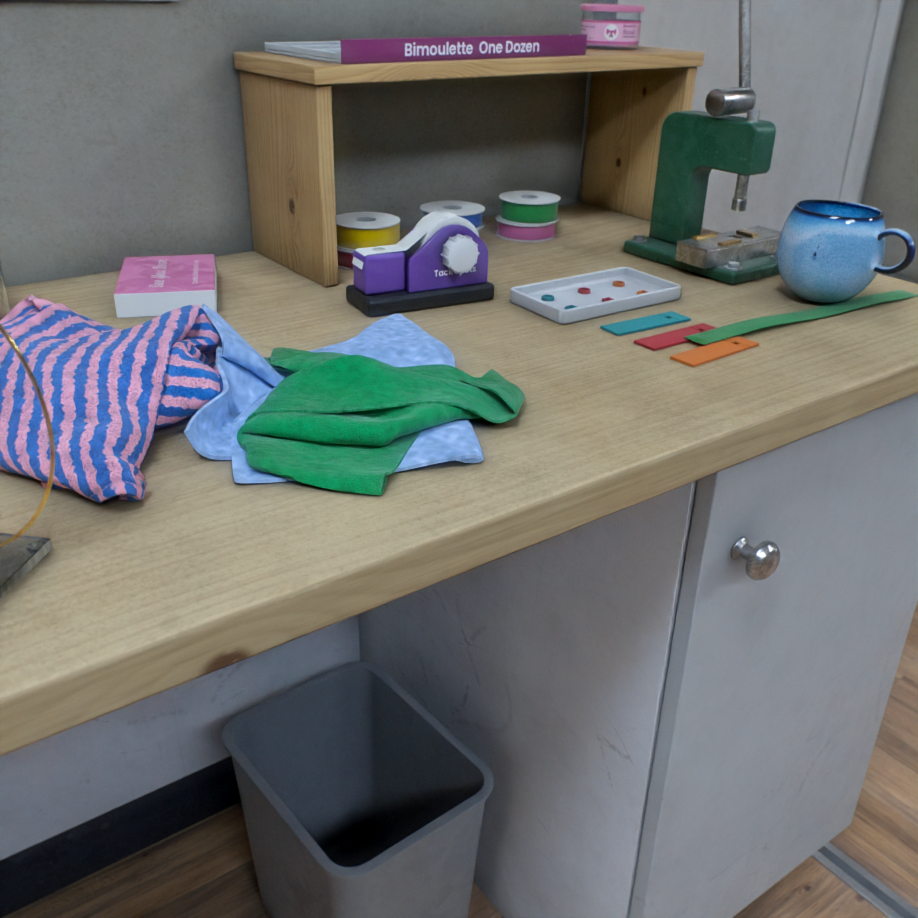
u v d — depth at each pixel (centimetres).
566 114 122.0
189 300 82.7
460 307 86.7
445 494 55.4
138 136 91.7
